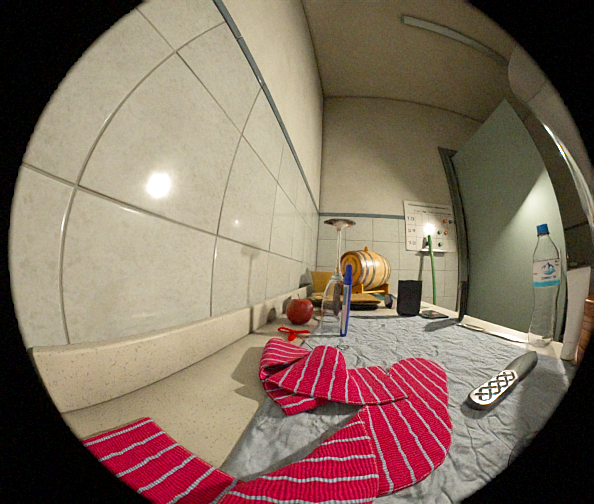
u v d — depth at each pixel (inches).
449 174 43.16
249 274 13.43
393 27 17.82
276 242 19.01
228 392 4.42
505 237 23.89
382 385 4.98
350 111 55.06
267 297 17.00
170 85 3.77
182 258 6.90
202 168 7.55
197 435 2.07
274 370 6.37
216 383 4.76
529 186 13.99
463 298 12.04
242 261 12.37
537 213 12.91
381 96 52.54
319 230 50.42
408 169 47.30
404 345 9.14
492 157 24.12
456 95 35.60
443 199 43.54
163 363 4.03
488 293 28.72
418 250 43.28
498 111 15.14
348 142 52.96
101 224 2.92
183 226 6.90
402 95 48.51
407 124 49.40
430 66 28.44
